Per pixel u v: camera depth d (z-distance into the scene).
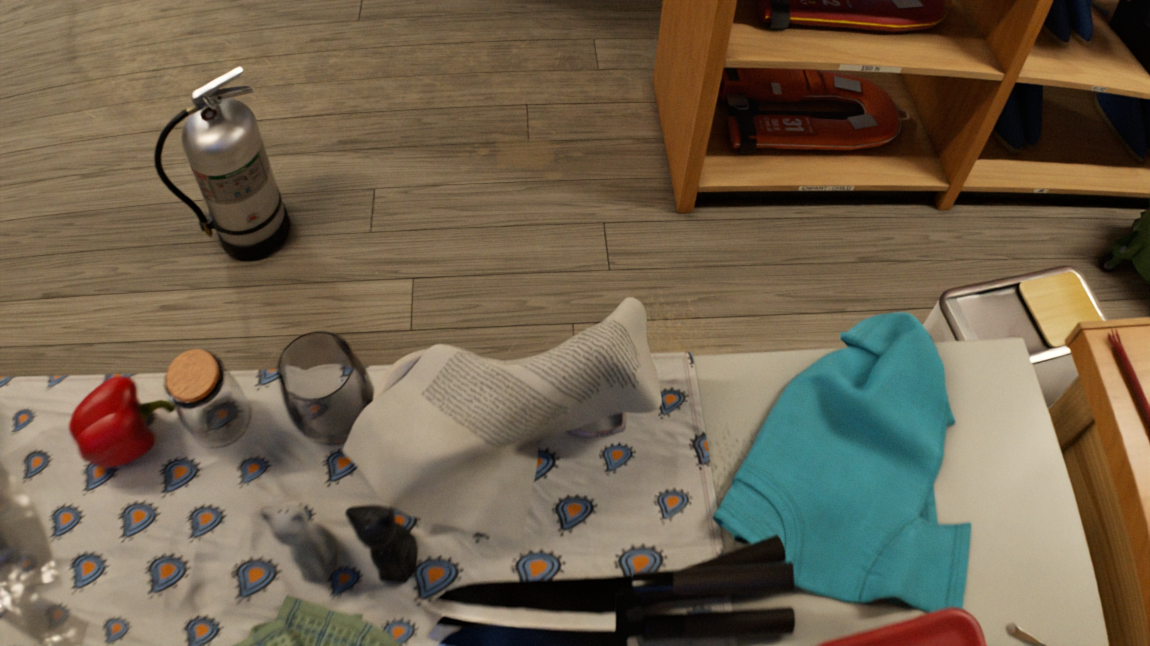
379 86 2.374
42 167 2.180
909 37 1.837
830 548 0.744
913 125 2.249
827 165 2.138
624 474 0.782
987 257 2.131
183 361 0.720
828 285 2.051
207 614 0.683
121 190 2.133
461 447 0.679
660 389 0.833
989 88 1.876
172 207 2.104
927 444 0.792
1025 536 0.757
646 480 0.780
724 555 0.704
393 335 1.919
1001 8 1.766
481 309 1.968
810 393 0.818
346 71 2.409
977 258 2.127
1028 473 0.795
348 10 2.577
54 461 0.749
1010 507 0.774
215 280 1.980
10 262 1.985
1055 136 2.281
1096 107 2.387
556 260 2.054
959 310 1.384
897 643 0.639
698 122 1.888
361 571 0.718
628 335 0.739
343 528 0.739
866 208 2.198
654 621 0.683
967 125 2.006
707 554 0.742
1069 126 2.315
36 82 2.399
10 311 1.899
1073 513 0.770
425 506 0.697
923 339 0.839
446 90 2.372
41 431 0.766
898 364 0.821
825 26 1.832
